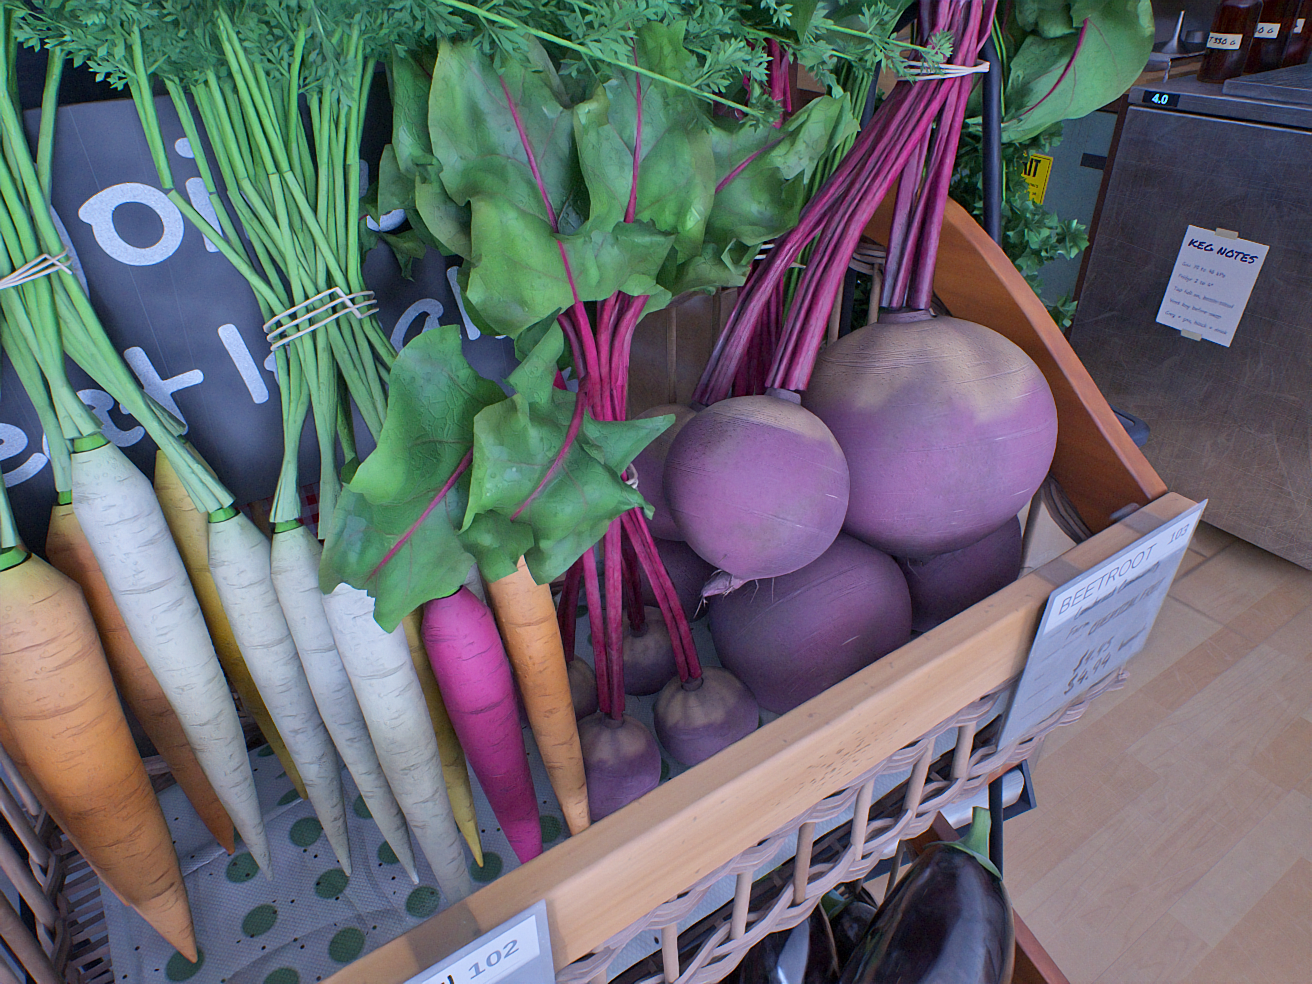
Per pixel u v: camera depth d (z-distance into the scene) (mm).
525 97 275
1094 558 378
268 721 374
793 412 346
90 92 776
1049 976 592
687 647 389
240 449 369
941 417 368
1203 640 1680
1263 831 1332
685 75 268
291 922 362
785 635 392
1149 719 1520
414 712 311
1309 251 1561
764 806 301
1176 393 1839
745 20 324
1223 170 1633
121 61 269
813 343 366
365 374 306
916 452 371
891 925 561
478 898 253
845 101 293
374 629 298
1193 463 1857
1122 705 1548
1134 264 1825
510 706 335
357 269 300
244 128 284
